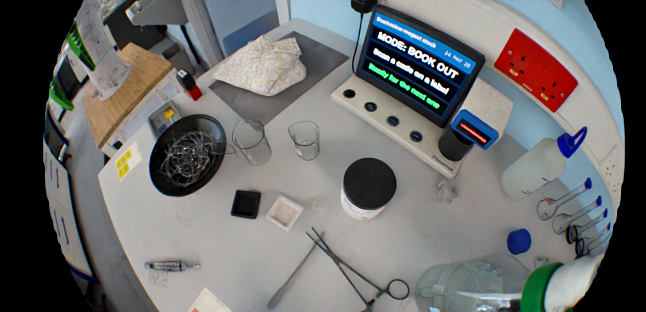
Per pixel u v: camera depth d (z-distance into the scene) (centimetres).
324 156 41.0
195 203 35.8
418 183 38.6
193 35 150.9
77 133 149.9
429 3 33.4
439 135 40.7
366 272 31.3
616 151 15.6
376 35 39.2
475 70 31.3
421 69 37.5
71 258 53.6
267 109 46.1
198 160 37.6
